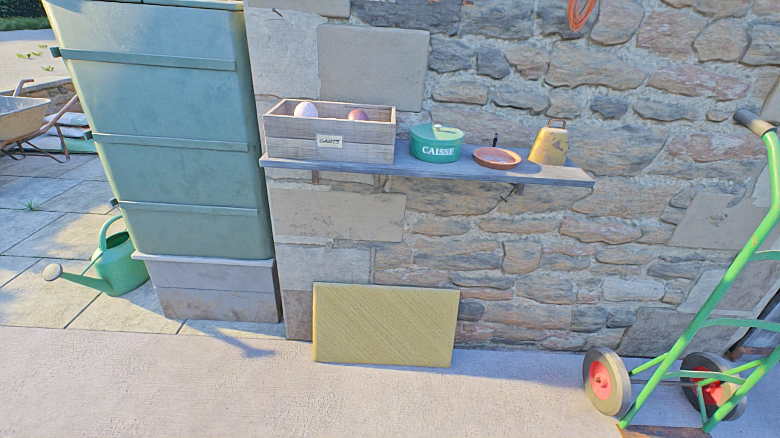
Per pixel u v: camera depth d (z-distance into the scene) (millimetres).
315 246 1329
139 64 1067
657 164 1170
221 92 1108
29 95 3306
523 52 990
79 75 1085
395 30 958
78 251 2039
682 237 1296
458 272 1407
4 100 2820
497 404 1399
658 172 1181
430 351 1494
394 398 1392
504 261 1367
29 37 9932
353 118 880
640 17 942
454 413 1355
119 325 1608
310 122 863
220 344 1556
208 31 1020
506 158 1007
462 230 1299
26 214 2330
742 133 1109
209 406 1318
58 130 2975
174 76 1084
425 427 1302
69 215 2352
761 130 878
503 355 1604
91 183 2757
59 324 1591
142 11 996
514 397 1430
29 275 1846
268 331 1634
